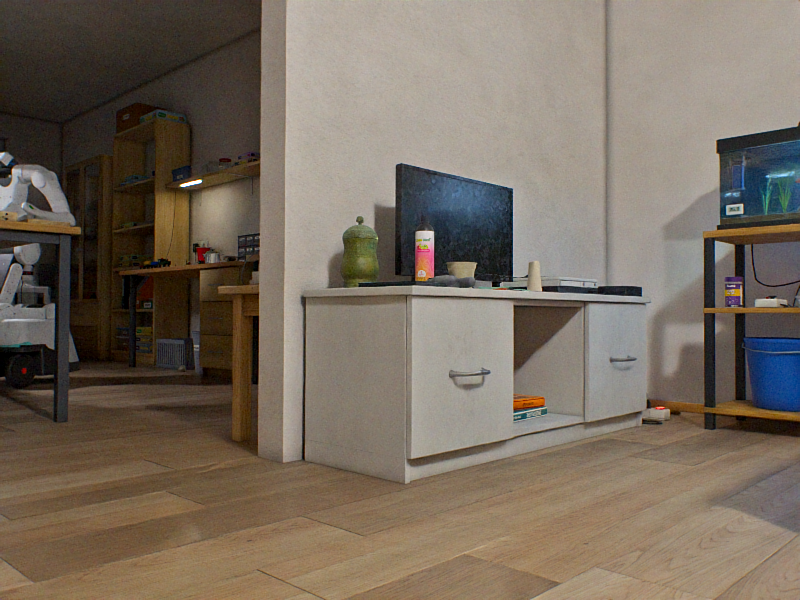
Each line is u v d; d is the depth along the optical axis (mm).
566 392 2361
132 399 3383
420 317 1725
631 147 3219
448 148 2475
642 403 2592
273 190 2002
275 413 1976
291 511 1466
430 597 1022
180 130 5863
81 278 6448
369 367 1802
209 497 1575
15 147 7569
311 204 2031
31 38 5488
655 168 3139
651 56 3161
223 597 1020
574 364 2342
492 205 2362
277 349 1975
